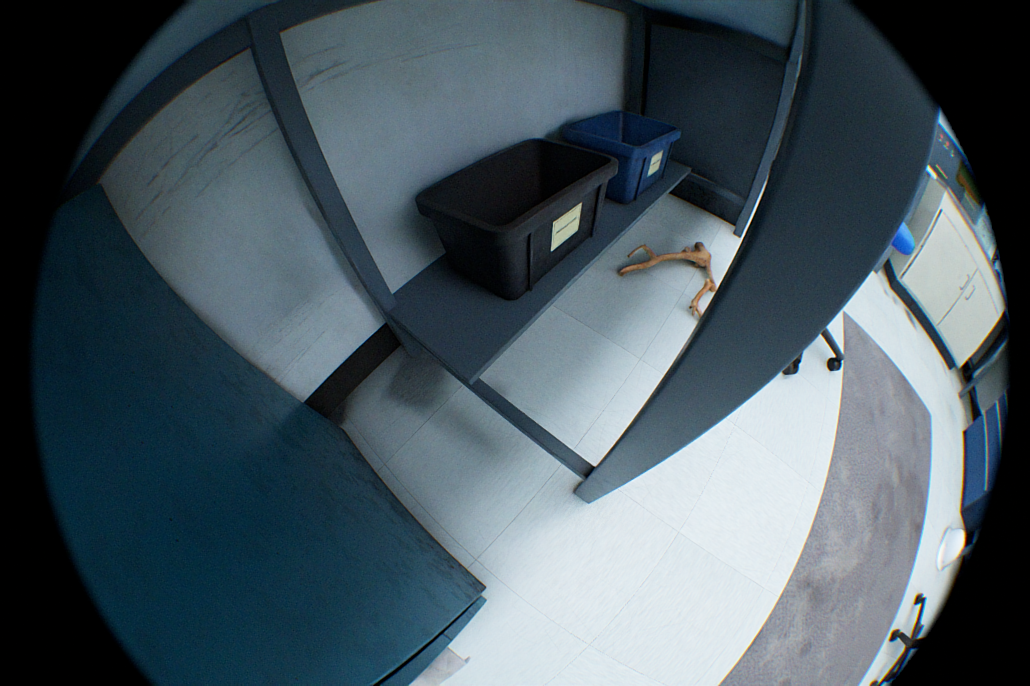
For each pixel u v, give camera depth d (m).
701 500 0.557
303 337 0.565
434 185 0.547
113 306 0.086
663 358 0.746
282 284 0.463
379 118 0.414
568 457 0.479
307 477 0.325
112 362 0.075
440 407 0.726
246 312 0.422
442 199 0.574
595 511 0.578
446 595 0.349
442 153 0.574
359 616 0.176
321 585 0.174
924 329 0.657
